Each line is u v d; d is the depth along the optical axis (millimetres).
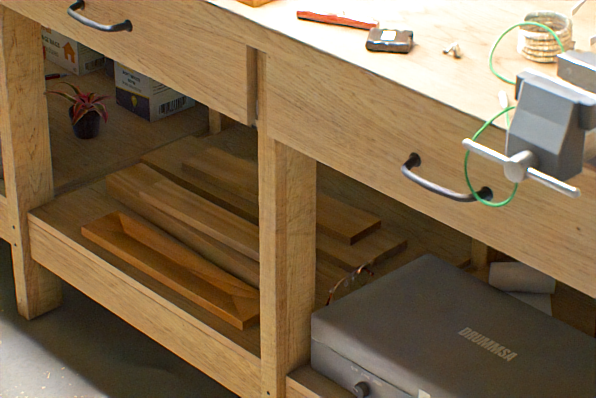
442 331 2580
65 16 2727
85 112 3371
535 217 2058
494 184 2094
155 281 2916
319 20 2285
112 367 3107
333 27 2274
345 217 3041
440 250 3009
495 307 2641
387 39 2200
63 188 3238
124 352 3151
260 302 2612
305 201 2542
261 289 2597
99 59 3701
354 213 3054
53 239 3096
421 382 2474
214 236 2970
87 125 3380
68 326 3230
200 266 2925
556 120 1793
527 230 2077
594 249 2000
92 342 3181
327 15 2278
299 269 2592
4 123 3047
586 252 2012
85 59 3673
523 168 1796
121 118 3490
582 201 1988
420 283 2706
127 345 3172
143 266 2938
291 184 2504
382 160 2243
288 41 2257
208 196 3169
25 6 2813
